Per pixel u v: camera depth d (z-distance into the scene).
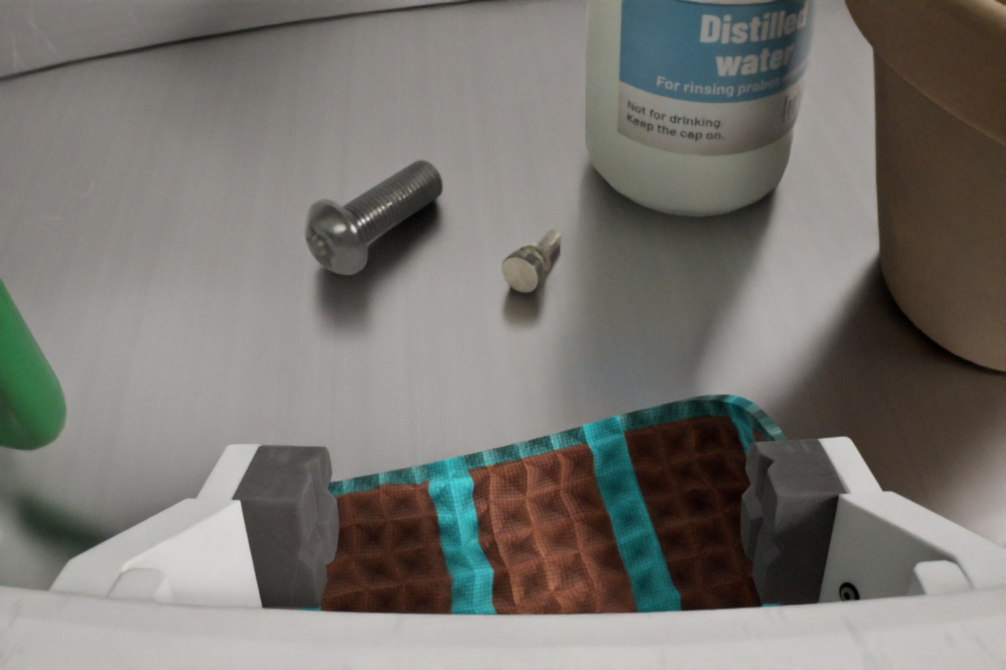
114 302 0.231
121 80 0.309
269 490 0.114
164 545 0.101
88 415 0.206
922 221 0.183
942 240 0.180
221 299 0.230
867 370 0.205
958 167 0.161
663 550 0.175
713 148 0.220
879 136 0.191
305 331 0.221
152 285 0.235
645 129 0.222
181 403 0.207
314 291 0.230
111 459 0.197
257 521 0.113
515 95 0.285
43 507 0.188
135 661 0.071
